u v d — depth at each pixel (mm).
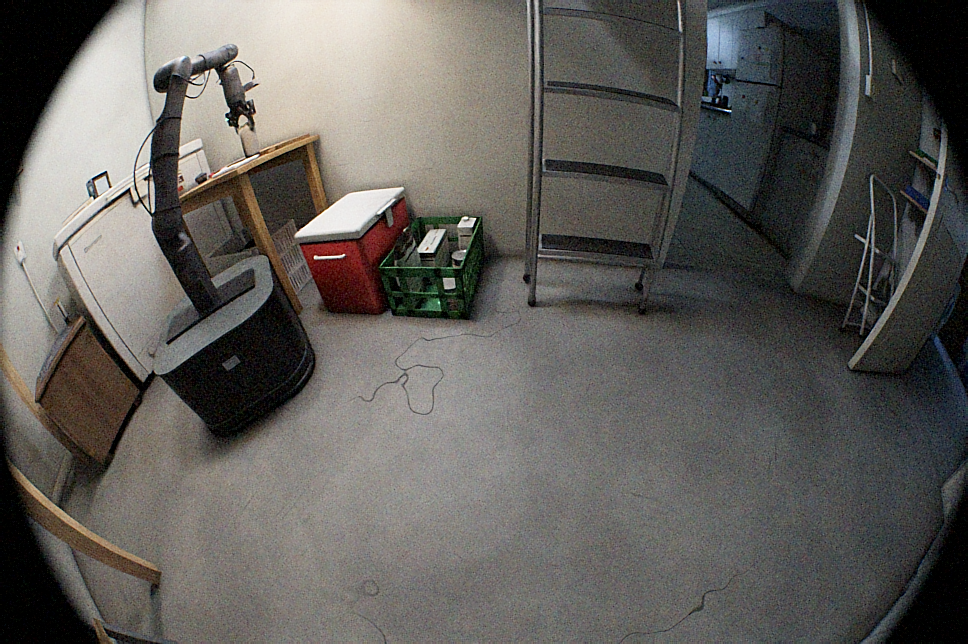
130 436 569
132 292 651
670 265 1229
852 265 841
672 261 1256
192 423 670
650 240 932
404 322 994
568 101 805
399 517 549
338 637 337
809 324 914
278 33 581
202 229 1020
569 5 548
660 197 821
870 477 355
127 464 482
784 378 728
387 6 576
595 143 895
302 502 552
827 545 303
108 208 425
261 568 413
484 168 1025
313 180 1024
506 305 1039
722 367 793
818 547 315
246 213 733
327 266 897
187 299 687
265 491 557
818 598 208
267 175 1070
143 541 320
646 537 486
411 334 951
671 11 468
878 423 469
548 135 905
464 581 453
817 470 471
